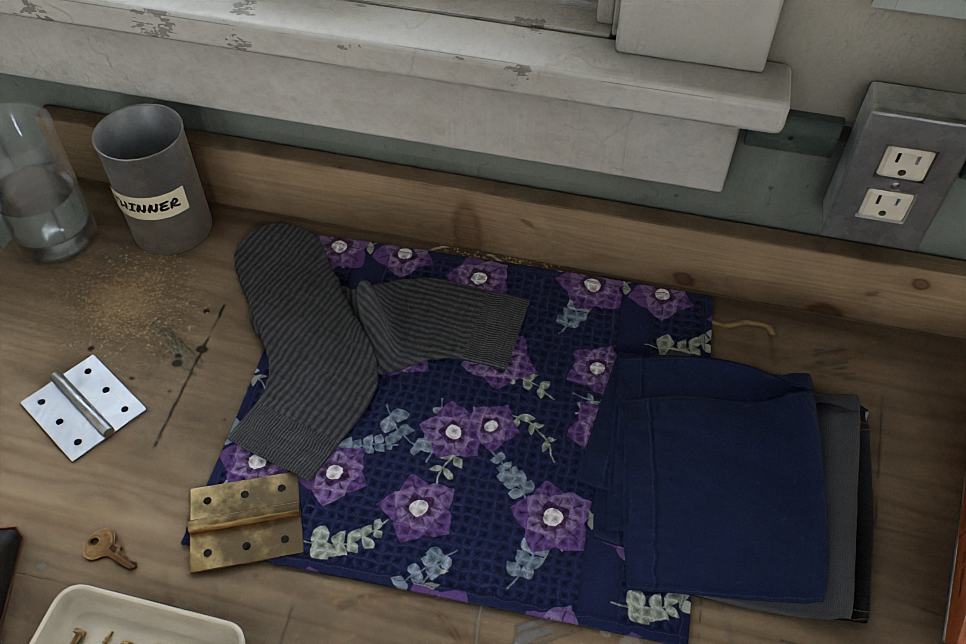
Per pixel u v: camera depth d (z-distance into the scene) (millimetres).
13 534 606
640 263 759
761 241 710
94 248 796
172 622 579
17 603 593
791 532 598
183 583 602
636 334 734
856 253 702
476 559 610
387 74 677
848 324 747
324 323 729
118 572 607
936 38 572
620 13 591
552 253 776
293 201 805
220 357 721
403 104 695
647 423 659
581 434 674
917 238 648
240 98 731
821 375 714
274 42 638
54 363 716
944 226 681
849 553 594
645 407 669
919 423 686
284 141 780
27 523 629
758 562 596
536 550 615
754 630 584
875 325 746
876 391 704
